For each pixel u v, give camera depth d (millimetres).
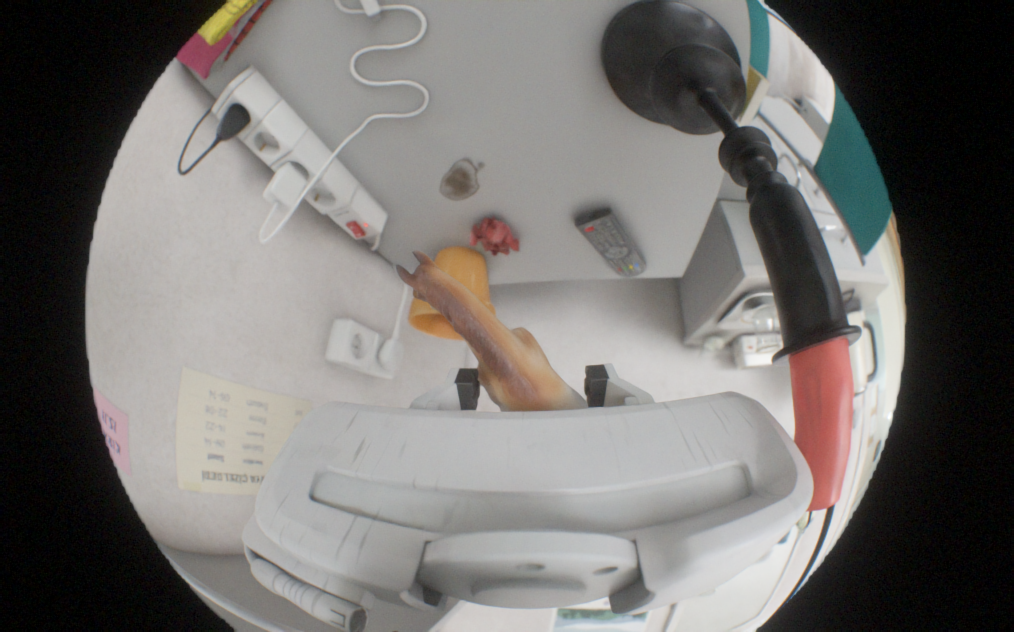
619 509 63
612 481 71
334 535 55
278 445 295
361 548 53
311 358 374
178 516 109
